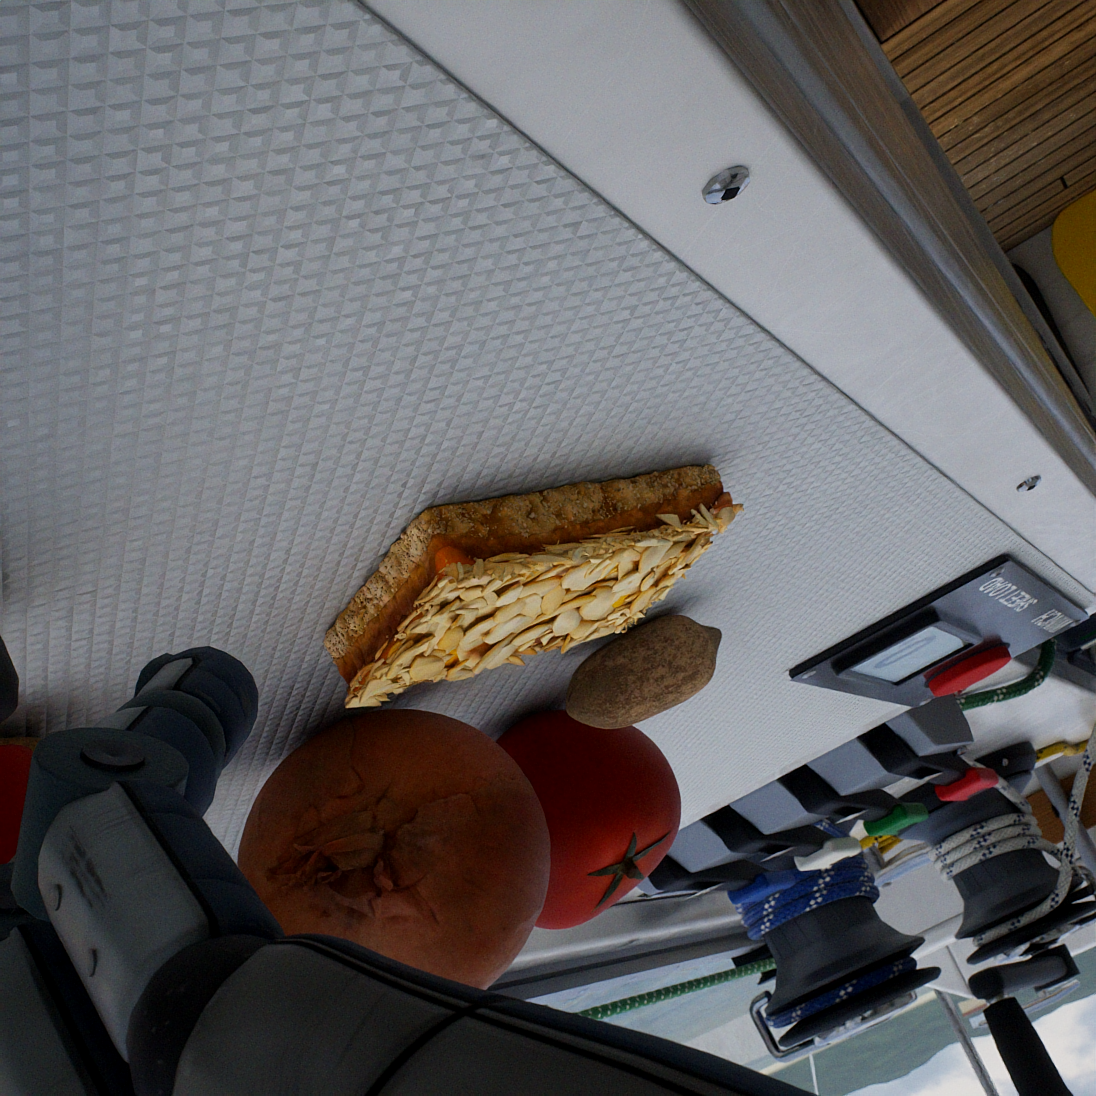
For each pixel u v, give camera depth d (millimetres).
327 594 335
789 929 1169
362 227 221
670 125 232
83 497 256
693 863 866
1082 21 2069
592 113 222
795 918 1167
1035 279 2611
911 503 455
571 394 297
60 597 285
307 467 279
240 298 224
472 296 250
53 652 305
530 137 221
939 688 697
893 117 671
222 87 185
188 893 131
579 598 353
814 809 832
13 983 153
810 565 469
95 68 174
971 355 372
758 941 1633
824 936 1158
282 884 375
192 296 219
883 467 414
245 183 202
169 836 139
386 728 395
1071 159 2422
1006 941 1431
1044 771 2455
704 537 360
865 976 1140
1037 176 2426
